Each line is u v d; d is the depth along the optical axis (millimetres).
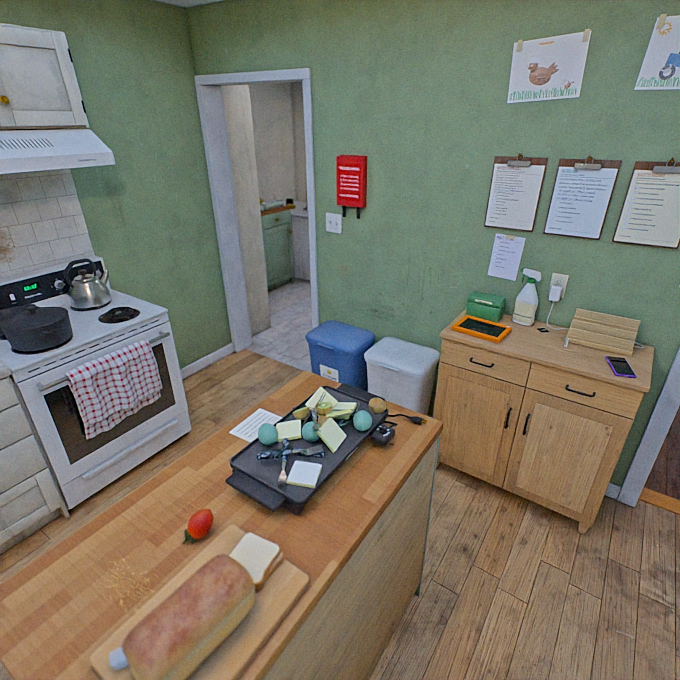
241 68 2616
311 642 994
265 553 977
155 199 2827
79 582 974
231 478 1161
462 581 1921
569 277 2032
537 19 1737
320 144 2509
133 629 762
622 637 1723
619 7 1594
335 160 2494
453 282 2371
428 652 1674
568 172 1866
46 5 2122
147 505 1160
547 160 1895
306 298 4857
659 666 1637
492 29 1832
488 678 1599
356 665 1348
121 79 2476
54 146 1937
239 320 3683
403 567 1521
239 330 3715
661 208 1736
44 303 2363
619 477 2273
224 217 3265
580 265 1986
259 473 1188
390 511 1230
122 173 2612
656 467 2528
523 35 1781
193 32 2715
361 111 2292
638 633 1737
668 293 1841
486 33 1849
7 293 2208
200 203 3117
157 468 2542
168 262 3027
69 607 926
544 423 1972
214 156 3054
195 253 3193
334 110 2377
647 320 1922
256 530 1087
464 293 2360
